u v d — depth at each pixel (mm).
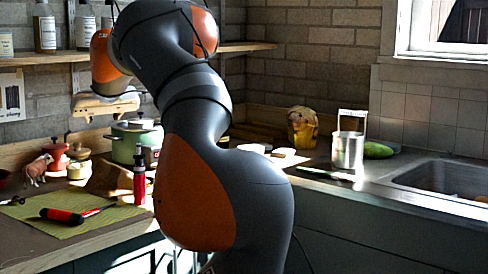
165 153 927
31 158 1784
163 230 888
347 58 2231
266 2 2441
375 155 1896
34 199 1489
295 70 2401
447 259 1479
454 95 1973
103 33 1450
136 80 2093
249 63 2557
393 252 1579
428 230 1500
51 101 1833
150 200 1496
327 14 2257
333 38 2257
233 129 2330
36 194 1536
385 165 1846
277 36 2433
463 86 1943
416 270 1542
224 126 1031
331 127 2305
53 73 1824
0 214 1382
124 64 1301
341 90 2272
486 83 1892
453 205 1467
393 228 1567
